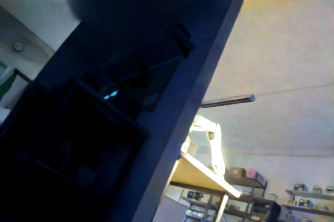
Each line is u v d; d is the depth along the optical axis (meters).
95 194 1.358
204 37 1.956
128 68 2.623
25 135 1.803
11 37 4.863
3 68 4.621
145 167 1.431
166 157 1.411
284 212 4.112
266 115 4.237
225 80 3.905
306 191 3.804
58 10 4.089
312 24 2.413
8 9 4.750
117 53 4.033
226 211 4.847
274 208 3.965
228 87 4.028
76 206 1.758
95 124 1.865
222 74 3.809
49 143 1.925
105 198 1.396
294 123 4.070
